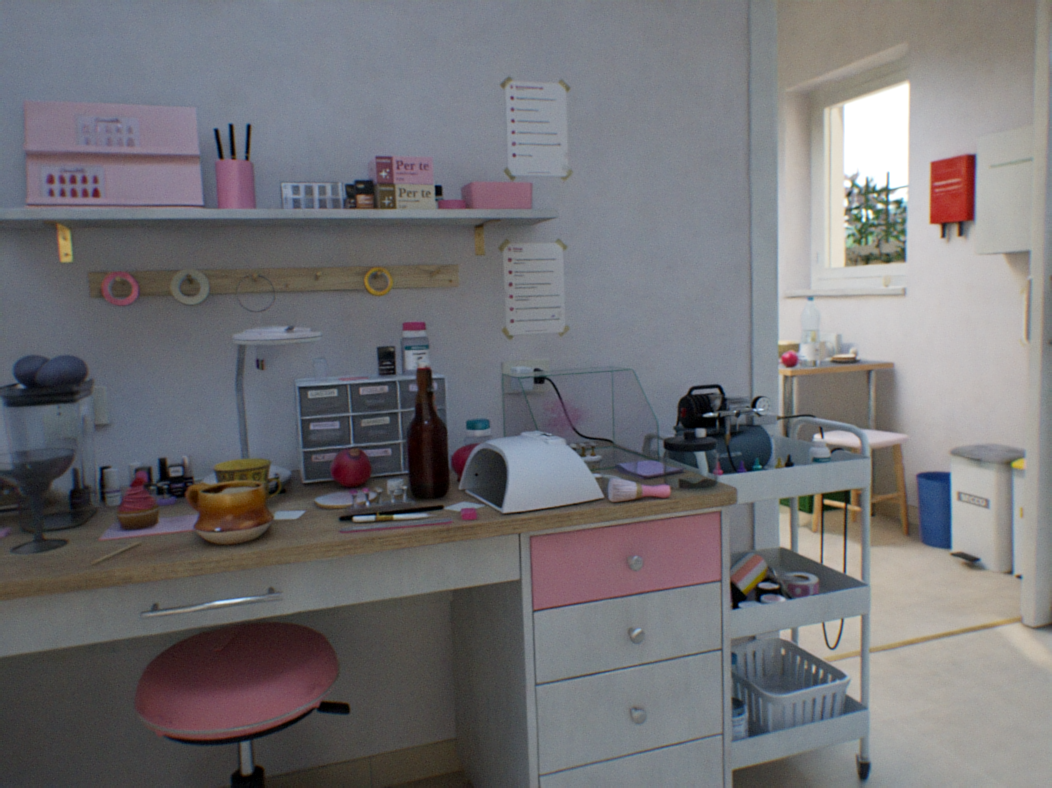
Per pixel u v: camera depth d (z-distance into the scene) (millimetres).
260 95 1725
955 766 1931
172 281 1651
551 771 1442
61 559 1213
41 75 1595
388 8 1794
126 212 1510
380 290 1777
